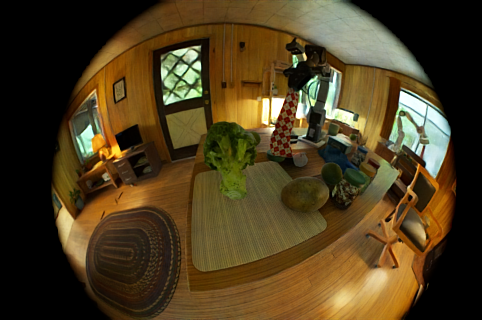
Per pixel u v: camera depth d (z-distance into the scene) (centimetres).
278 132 34.5
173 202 114.1
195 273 13.1
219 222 20.5
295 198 19.1
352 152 52.9
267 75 144.3
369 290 37.2
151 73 79.9
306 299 49.3
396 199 113.1
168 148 168.4
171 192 125.9
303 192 18.4
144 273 49.4
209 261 14.8
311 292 52.8
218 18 48.6
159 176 150.8
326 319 32.5
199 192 26.3
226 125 21.7
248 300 51.8
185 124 157.9
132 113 102.7
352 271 57.3
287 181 30.2
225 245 17.2
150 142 140.6
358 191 25.8
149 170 146.7
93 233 45.7
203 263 14.4
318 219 21.0
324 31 55.1
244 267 14.7
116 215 82.7
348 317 26.7
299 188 18.8
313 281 59.2
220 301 49.6
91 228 48.4
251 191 27.1
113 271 33.4
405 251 43.9
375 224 87.4
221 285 12.3
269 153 38.2
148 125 129.5
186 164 177.1
